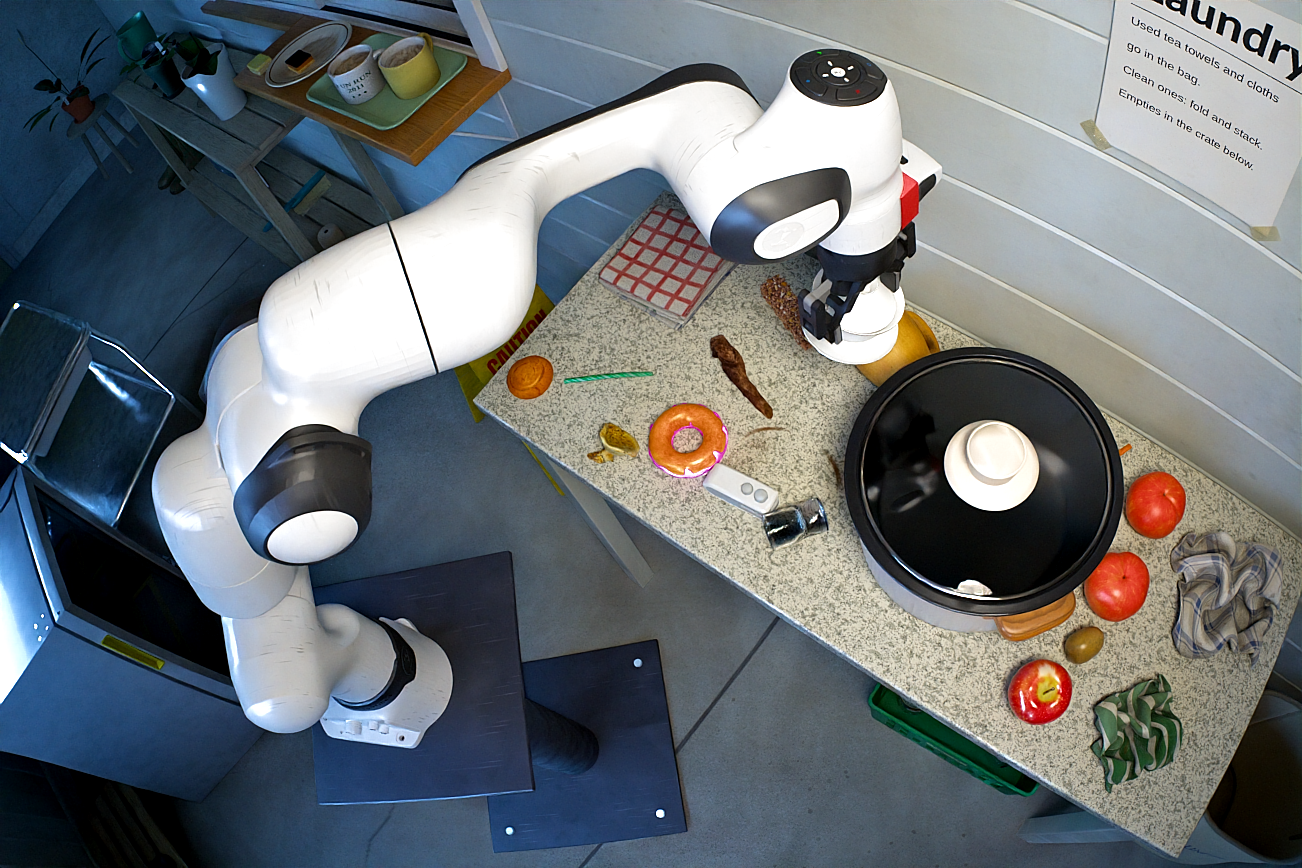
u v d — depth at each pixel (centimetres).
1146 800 78.4
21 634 122.5
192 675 161.5
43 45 289.6
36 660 120.5
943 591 80.1
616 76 117.9
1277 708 114.3
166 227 305.5
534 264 56.8
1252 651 79.6
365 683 92.1
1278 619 83.2
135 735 154.1
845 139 55.7
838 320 80.7
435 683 105.9
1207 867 135.8
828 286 76.5
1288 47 45.1
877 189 61.7
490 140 164.6
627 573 191.5
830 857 160.2
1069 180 78.3
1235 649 80.8
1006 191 86.7
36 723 126.1
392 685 96.6
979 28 70.1
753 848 164.3
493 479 217.0
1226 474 93.9
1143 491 89.2
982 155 84.7
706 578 194.5
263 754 192.5
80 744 139.6
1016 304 101.5
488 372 180.0
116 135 358.3
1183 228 71.0
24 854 149.3
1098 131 69.5
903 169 67.7
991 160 84.4
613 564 200.3
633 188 144.1
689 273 118.9
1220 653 83.9
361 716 100.4
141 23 213.3
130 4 259.9
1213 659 83.8
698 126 59.7
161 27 257.2
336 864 176.0
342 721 105.8
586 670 188.3
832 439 107.7
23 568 129.7
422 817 179.2
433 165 197.3
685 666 185.9
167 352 268.1
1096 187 76.2
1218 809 141.5
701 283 117.4
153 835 172.5
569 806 174.3
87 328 170.8
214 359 58.4
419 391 234.7
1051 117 73.2
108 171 350.2
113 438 204.0
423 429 228.5
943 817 159.2
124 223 318.7
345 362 50.5
